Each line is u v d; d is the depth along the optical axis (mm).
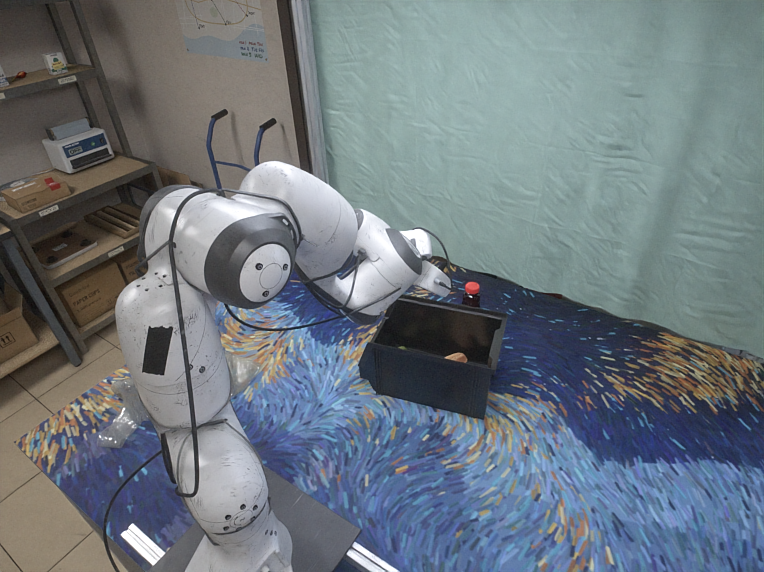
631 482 1020
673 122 1115
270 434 1155
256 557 795
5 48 2362
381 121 1586
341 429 1160
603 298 1473
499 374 1287
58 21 2474
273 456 1105
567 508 980
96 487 1052
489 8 1219
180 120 2802
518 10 1187
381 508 995
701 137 1109
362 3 1406
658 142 1160
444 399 1172
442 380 1135
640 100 1141
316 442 1132
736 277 1223
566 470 1050
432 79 1407
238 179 2785
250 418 1196
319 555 887
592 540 925
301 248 635
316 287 749
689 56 1034
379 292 856
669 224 1250
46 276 2376
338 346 1396
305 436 1147
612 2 1066
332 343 1407
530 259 1526
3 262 2620
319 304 1559
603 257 1400
